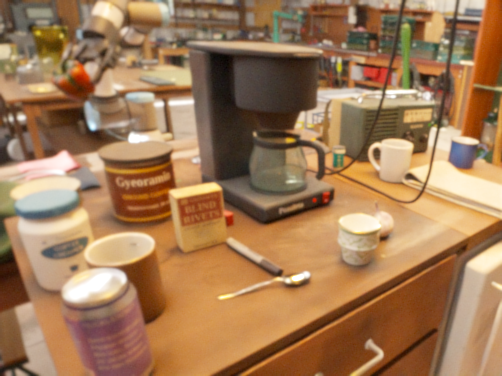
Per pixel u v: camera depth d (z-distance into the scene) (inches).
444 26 249.46
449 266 29.96
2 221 29.69
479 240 32.65
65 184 26.29
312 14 332.13
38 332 64.49
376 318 25.05
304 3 338.77
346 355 24.22
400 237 29.63
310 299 22.13
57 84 30.78
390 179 39.72
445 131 231.07
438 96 253.11
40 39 103.18
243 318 20.25
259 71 25.67
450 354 36.86
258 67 25.56
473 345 37.00
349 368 25.17
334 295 22.64
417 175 38.63
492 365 46.45
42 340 63.01
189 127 194.29
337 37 321.52
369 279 24.37
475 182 39.92
